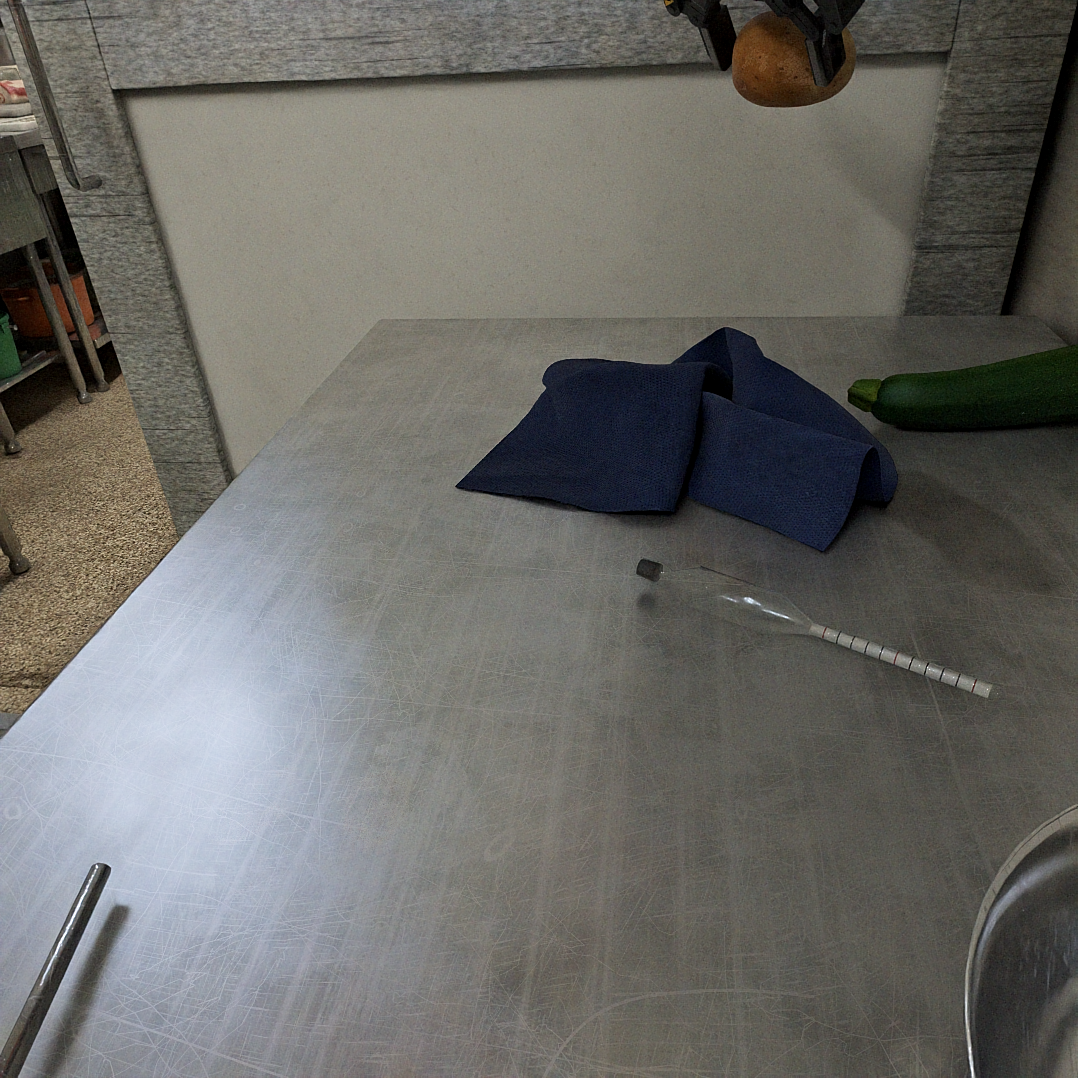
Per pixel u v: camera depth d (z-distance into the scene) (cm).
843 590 41.5
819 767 32.2
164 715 36.3
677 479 48.2
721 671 37.0
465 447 56.8
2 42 280.6
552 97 76.4
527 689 36.6
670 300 85.0
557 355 70.5
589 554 45.2
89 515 213.5
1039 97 70.6
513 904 27.9
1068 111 71.2
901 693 35.3
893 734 33.4
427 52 74.6
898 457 52.7
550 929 27.1
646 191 79.7
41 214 253.6
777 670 36.9
